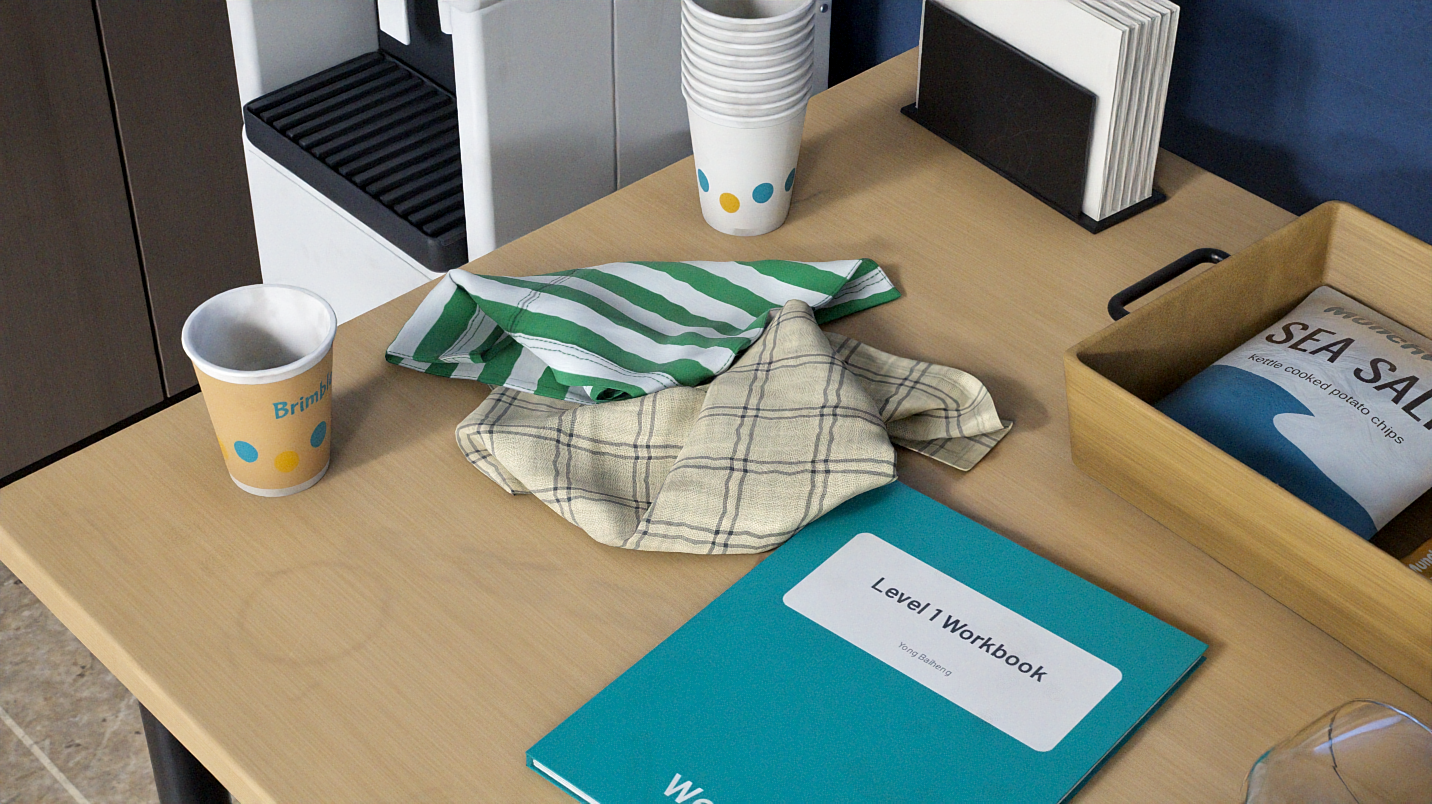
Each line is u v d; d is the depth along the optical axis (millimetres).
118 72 1986
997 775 970
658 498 1088
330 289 1666
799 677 1015
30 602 2131
